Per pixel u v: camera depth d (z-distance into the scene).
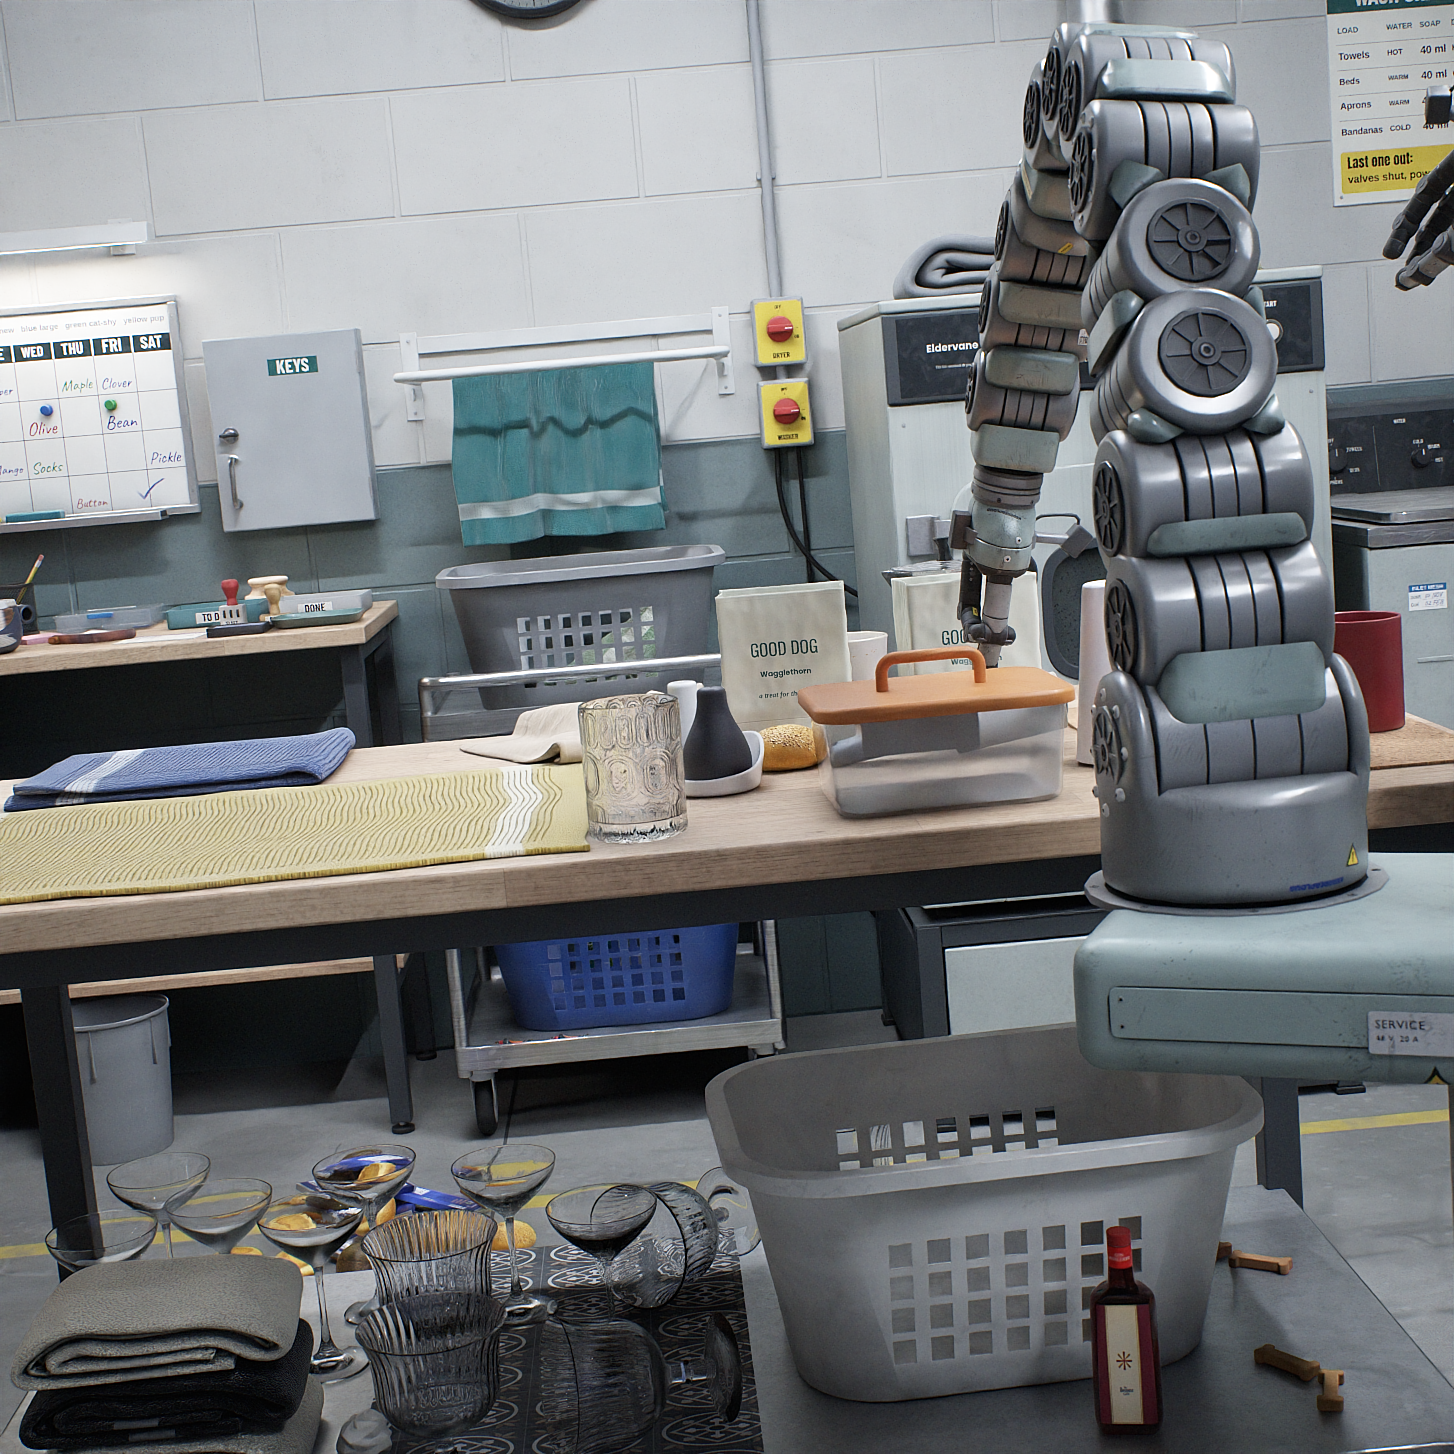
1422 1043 1.178
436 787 1.988
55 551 4.041
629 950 3.978
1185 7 3.985
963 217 4.023
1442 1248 2.888
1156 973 1.232
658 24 3.950
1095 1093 2.198
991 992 3.474
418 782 2.022
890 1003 4.026
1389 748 1.784
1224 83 1.410
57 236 3.851
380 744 4.119
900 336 3.306
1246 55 4.002
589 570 3.559
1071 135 1.451
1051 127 1.529
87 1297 1.887
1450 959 1.171
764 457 4.071
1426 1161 3.202
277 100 3.944
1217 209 1.346
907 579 2.071
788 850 1.629
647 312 4.024
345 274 3.990
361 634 3.568
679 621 3.619
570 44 3.949
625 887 1.627
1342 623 1.851
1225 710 1.300
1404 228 1.782
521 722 2.267
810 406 4.011
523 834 1.725
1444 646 3.418
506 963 3.713
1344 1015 1.192
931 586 1.996
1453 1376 2.527
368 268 3.991
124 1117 3.680
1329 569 3.392
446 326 4.012
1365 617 1.918
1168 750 1.298
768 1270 2.245
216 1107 3.964
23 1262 3.273
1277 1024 1.207
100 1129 3.675
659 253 4.009
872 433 3.550
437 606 4.088
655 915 1.668
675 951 3.683
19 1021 4.062
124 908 1.614
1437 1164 3.187
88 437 3.999
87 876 1.704
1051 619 3.342
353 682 3.609
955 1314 1.903
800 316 3.984
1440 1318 2.681
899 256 4.028
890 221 4.019
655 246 4.007
